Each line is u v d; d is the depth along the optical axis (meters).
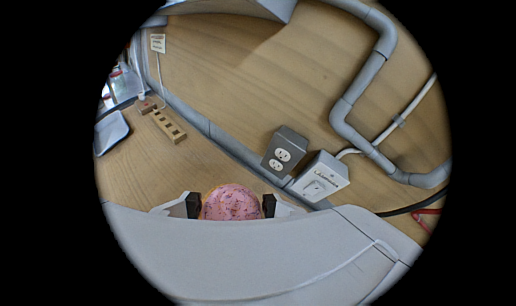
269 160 0.260
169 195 0.270
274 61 0.174
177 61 0.266
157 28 0.206
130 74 0.509
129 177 0.231
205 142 0.436
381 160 0.159
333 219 0.060
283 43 0.150
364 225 0.052
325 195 0.236
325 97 0.174
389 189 0.198
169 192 0.275
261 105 0.239
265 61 0.180
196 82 0.283
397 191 0.188
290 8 0.103
